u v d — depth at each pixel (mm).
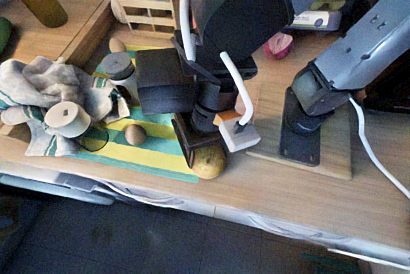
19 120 387
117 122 443
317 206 334
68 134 332
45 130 395
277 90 443
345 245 682
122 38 592
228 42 159
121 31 609
